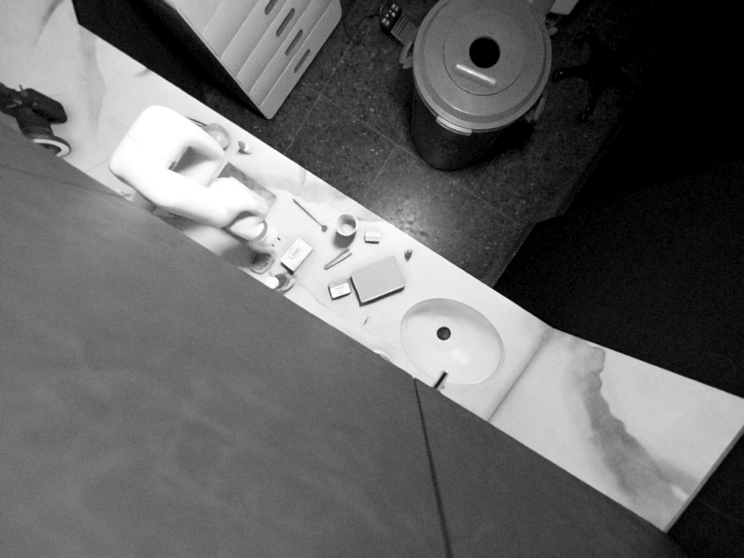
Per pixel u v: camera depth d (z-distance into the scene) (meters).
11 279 0.175
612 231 1.109
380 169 1.964
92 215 0.322
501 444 0.413
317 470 0.177
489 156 1.956
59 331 0.161
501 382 1.093
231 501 0.131
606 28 1.893
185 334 0.224
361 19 1.886
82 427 0.124
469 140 1.444
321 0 1.649
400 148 1.953
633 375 0.693
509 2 1.193
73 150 1.032
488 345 1.190
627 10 1.885
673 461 0.531
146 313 0.219
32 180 0.315
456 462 0.287
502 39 1.195
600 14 1.887
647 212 0.994
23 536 0.088
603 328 0.873
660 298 0.759
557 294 1.197
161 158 0.582
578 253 1.234
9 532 0.087
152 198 0.557
